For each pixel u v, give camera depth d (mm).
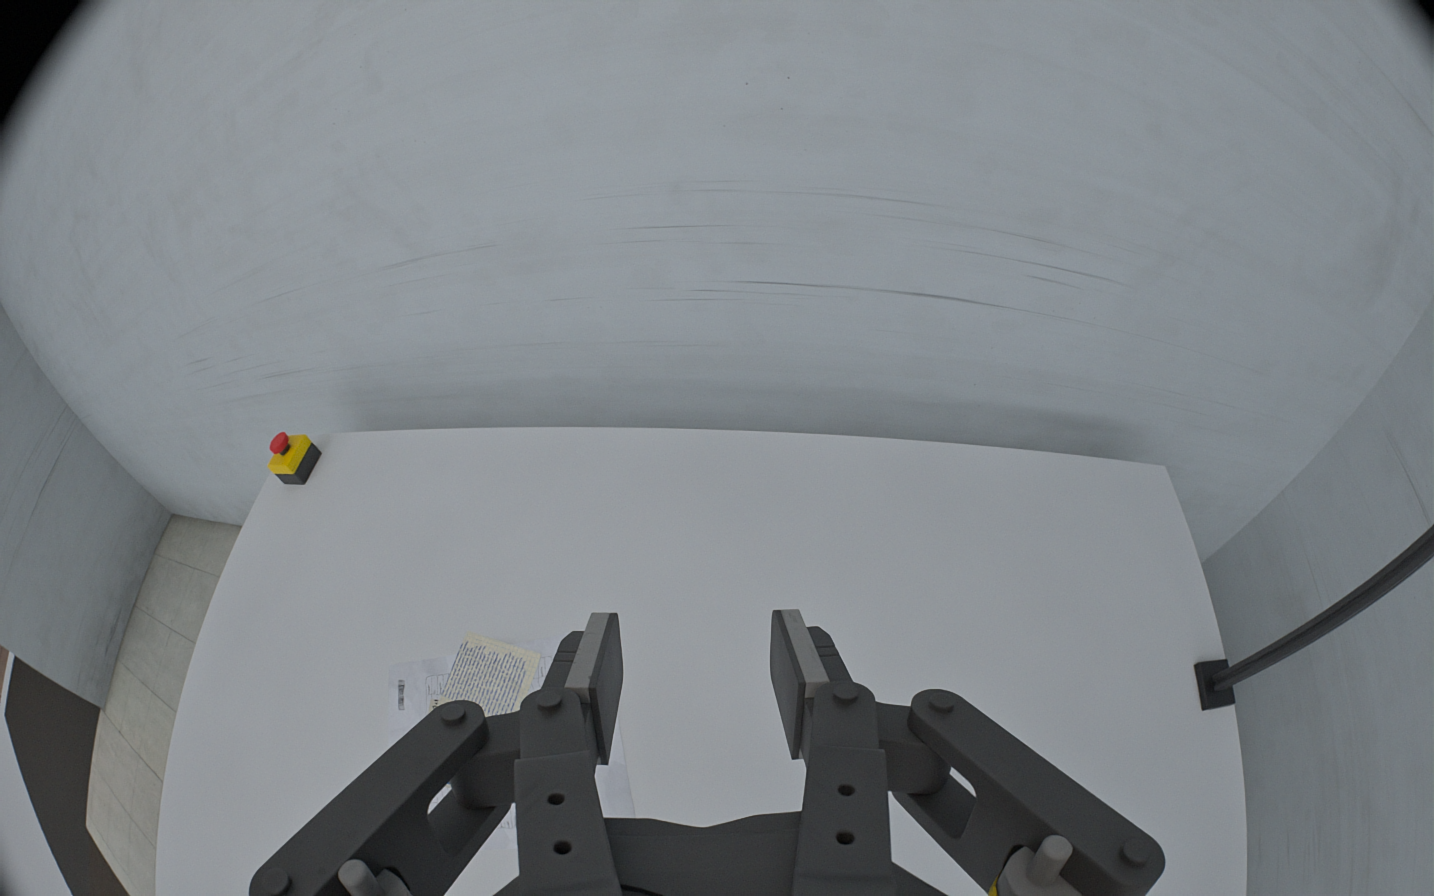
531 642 512
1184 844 347
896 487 606
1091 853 53
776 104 397
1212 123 280
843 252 539
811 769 71
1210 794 370
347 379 761
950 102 367
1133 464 619
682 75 375
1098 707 447
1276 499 752
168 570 1364
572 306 633
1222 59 211
